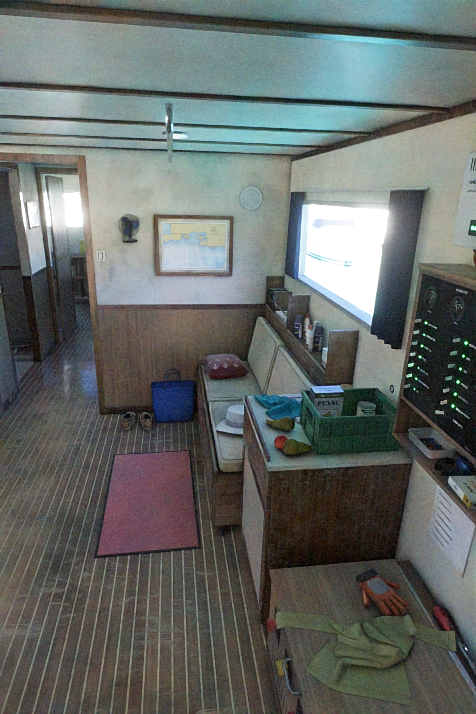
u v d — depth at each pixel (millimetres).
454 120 1427
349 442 1728
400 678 1328
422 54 927
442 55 930
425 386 1349
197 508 2725
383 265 1837
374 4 695
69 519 2605
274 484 1673
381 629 1478
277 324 3287
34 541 2435
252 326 3757
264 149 2885
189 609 2061
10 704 1661
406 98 1332
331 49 911
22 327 5468
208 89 1285
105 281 3470
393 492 1763
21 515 2627
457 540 1455
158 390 3633
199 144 2698
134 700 1685
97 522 2588
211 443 2620
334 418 1674
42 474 3012
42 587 2154
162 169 3254
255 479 1940
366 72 1070
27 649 1862
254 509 2012
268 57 975
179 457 3238
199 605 2082
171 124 1521
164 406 3687
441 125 1496
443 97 1306
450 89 1211
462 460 1330
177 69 1087
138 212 3332
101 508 2703
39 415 3800
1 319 3852
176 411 3718
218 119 1789
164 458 3221
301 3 699
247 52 944
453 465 1365
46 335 5197
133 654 1853
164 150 3051
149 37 869
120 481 2952
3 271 5220
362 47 894
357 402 1954
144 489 2878
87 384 4437
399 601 1544
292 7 714
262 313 3730
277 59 987
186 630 1961
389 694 1285
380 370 1981
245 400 2142
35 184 4907
